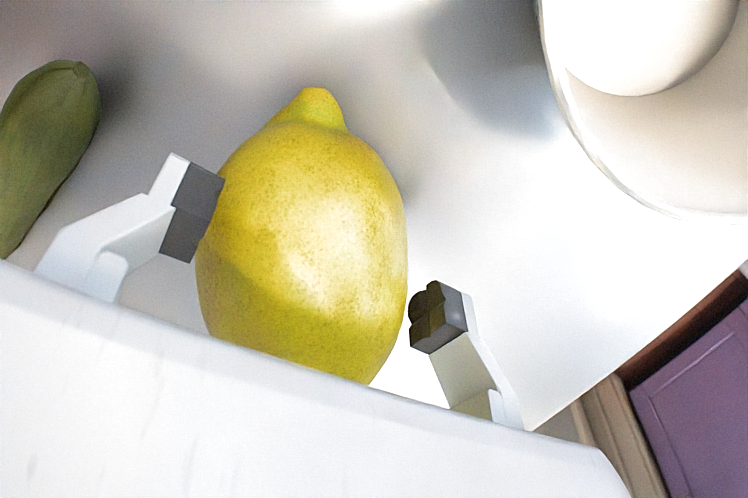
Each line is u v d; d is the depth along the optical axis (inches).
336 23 5.48
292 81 5.94
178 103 6.30
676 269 6.65
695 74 4.99
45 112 5.11
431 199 6.59
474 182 6.36
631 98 5.23
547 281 7.09
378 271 4.43
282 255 4.04
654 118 4.80
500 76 5.55
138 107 6.41
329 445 2.71
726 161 3.95
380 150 6.30
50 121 5.19
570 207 6.36
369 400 3.12
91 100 5.44
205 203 3.68
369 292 4.36
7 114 5.20
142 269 8.13
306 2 5.38
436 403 9.00
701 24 4.69
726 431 37.15
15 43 6.05
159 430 2.16
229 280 4.22
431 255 7.12
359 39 5.55
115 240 2.95
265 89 6.04
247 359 2.74
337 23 5.48
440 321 4.87
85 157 6.99
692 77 5.01
